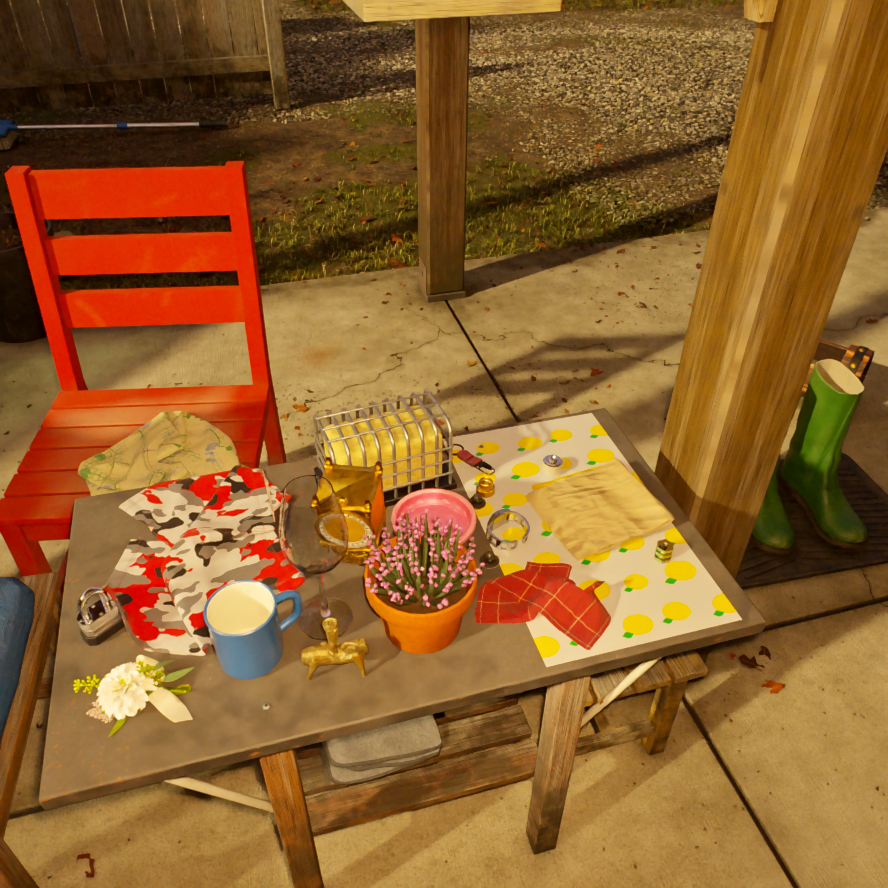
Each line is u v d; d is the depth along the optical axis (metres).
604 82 5.331
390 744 1.318
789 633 1.731
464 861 1.353
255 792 1.449
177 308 1.640
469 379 2.512
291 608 1.049
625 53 5.992
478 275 3.080
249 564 1.107
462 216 2.739
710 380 1.193
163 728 0.911
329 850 1.368
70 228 3.481
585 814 1.417
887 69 0.900
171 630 1.018
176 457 1.484
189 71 4.650
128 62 4.570
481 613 1.038
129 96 4.678
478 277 3.067
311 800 1.256
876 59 0.889
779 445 1.259
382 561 0.926
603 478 1.227
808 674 1.648
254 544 1.138
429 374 2.534
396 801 1.255
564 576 1.068
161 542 1.141
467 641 1.007
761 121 0.984
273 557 1.117
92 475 1.444
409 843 1.377
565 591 1.025
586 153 4.222
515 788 1.455
